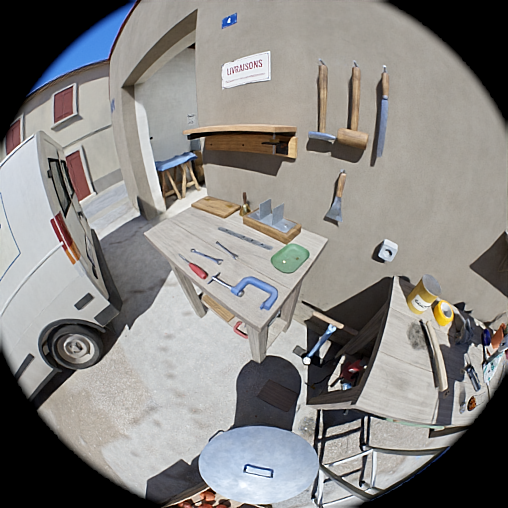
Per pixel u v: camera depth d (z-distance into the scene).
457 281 0.412
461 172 0.262
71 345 0.664
